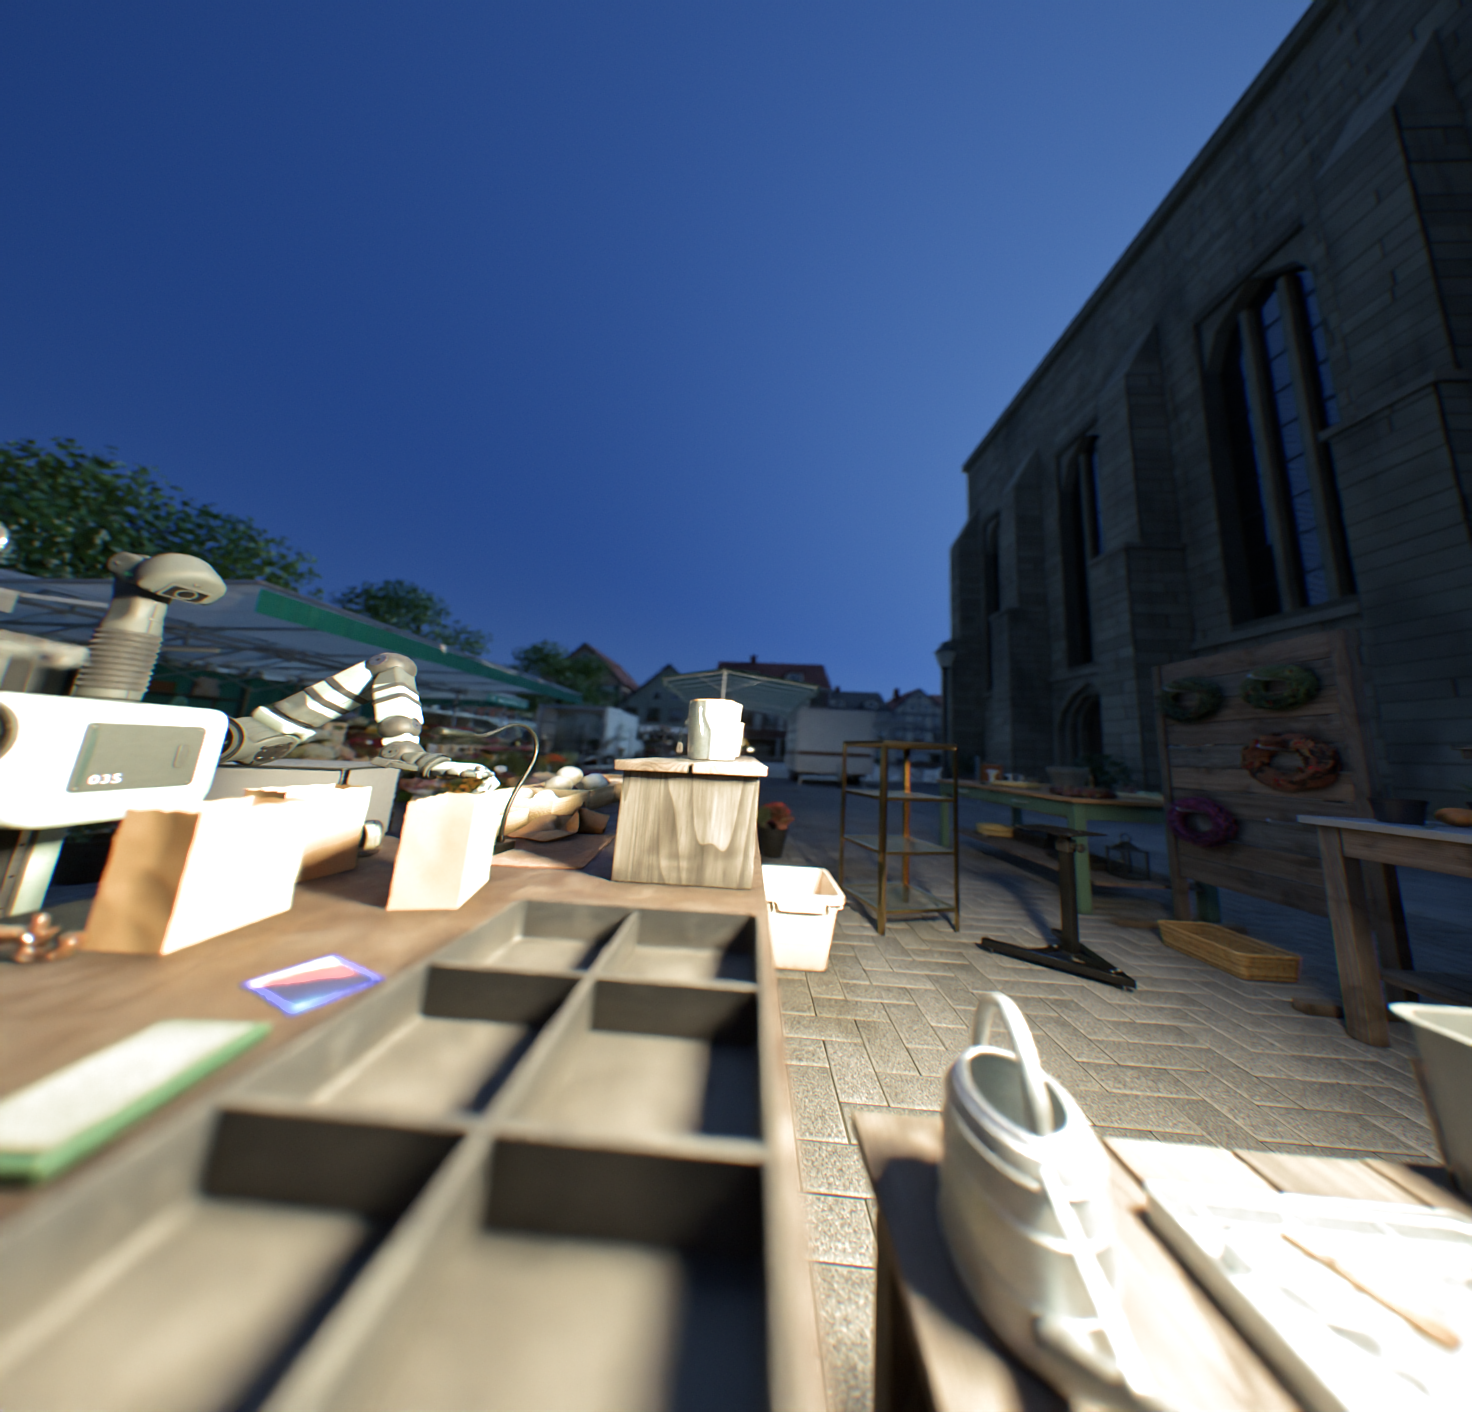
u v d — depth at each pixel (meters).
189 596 0.699
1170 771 2.322
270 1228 0.179
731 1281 0.168
